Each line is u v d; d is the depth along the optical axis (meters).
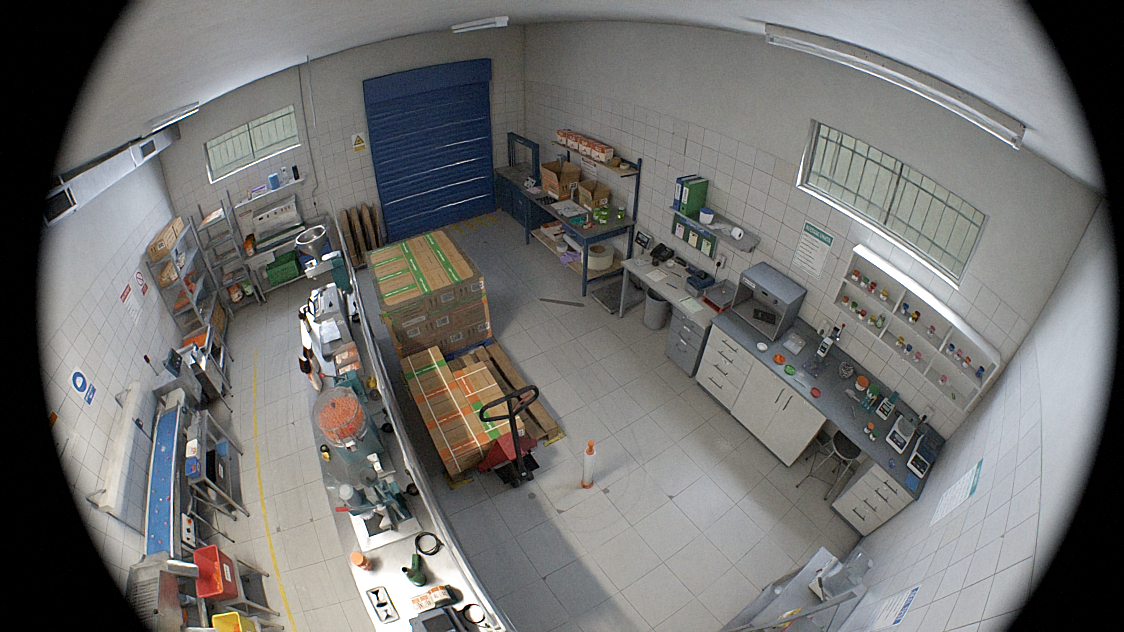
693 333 3.622
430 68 4.623
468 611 1.503
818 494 2.775
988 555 0.560
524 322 4.545
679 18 2.094
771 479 2.967
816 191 2.724
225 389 3.336
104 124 0.470
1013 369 1.263
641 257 4.265
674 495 2.923
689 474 3.075
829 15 0.623
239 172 3.798
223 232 3.987
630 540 2.621
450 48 4.758
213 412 3.037
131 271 2.036
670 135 3.751
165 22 0.191
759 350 2.972
